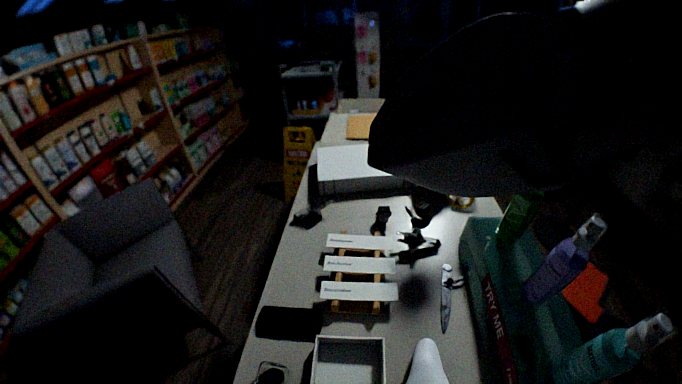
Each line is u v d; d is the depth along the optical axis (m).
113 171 1.372
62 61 0.935
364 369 0.260
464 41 0.085
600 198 1.485
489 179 0.106
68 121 1.140
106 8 3.288
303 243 0.448
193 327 0.862
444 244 0.405
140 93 1.737
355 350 0.281
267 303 0.355
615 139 0.050
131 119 1.696
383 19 6.858
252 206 1.959
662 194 0.914
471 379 0.225
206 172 2.503
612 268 0.975
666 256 0.841
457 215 0.456
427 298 0.330
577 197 1.555
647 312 0.665
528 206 0.256
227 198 2.082
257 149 2.787
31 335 0.435
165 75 2.015
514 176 0.095
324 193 0.552
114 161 1.567
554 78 0.050
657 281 0.757
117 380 0.770
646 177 1.076
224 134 2.925
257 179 2.272
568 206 1.496
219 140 2.701
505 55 0.067
